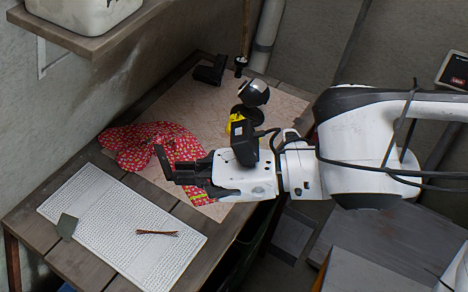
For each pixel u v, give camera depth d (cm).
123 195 119.5
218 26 177.1
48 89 110.6
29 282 141.7
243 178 85.6
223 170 88.6
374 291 108.8
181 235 109.9
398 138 193.5
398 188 69.6
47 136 118.1
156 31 140.6
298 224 196.1
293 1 199.1
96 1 76.7
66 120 121.9
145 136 131.7
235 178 86.1
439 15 166.9
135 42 133.5
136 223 112.9
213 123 138.4
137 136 134.1
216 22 174.0
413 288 108.9
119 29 82.9
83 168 127.0
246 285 177.2
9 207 117.6
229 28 186.9
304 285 176.2
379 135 70.8
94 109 130.7
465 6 161.0
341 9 187.7
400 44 178.9
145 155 128.7
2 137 104.5
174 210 115.7
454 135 173.7
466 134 176.6
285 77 215.7
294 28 203.5
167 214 114.5
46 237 111.5
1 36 92.0
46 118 114.7
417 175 65.1
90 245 108.9
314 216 199.0
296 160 82.7
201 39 169.4
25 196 121.2
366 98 71.7
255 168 86.3
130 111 144.2
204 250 107.0
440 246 177.4
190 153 127.8
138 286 100.8
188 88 151.2
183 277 102.2
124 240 109.5
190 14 154.1
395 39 179.3
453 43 167.6
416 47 175.8
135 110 144.5
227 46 193.4
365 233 183.1
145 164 125.2
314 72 205.6
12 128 106.0
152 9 88.1
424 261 173.1
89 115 129.9
